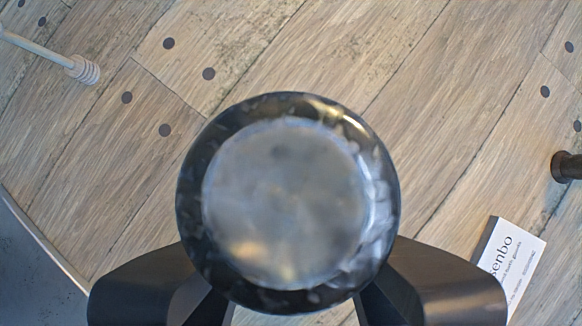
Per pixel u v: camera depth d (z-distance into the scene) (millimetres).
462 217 225
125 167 245
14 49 258
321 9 236
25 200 253
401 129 230
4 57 259
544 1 222
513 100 224
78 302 233
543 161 221
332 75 235
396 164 230
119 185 246
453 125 227
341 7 235
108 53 249
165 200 242
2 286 240
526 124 222
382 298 95
